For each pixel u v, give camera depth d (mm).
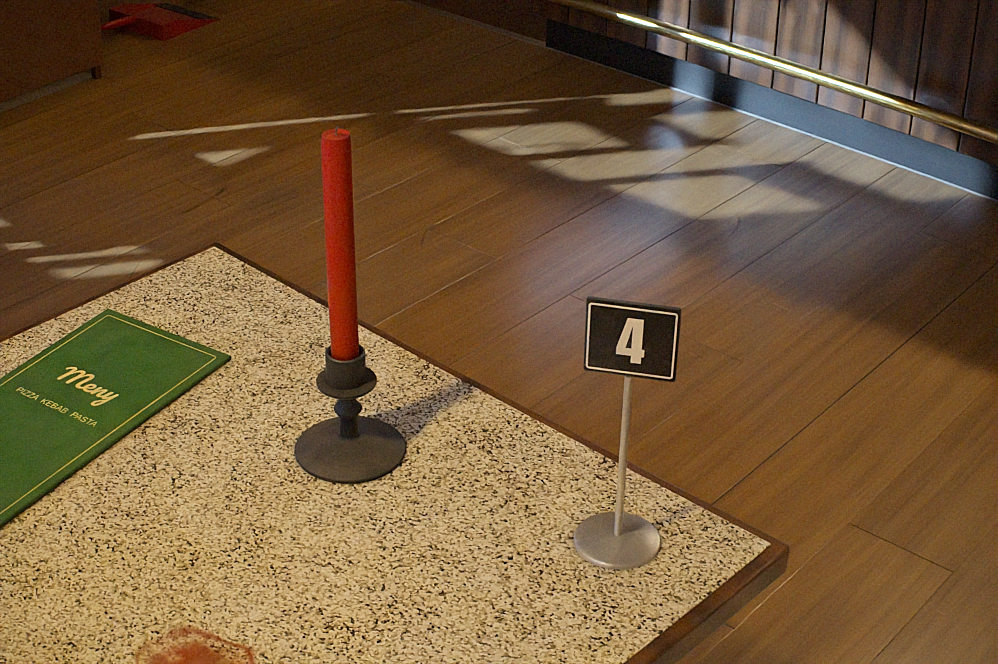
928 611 2157
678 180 3369
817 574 2232
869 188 3360
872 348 2781
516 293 2931
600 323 1050
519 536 1150
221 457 1227
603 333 1054
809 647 2095
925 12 3224
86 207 3218
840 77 3357
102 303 1433
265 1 4359
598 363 1067
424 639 1049
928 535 2311
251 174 3362
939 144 3329
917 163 3434
